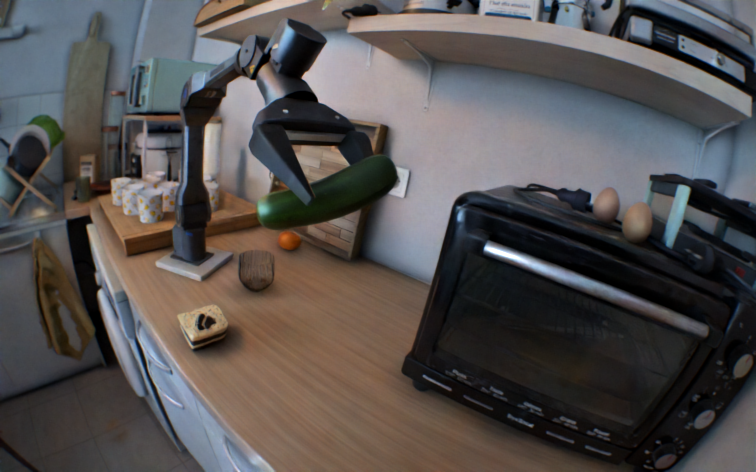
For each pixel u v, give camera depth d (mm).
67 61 888
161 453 861
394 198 857
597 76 432
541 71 537
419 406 434
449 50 581
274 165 278
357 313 657
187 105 545
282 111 302
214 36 946
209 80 481
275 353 492
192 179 630
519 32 399
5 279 616
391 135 822
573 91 543
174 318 503
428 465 330
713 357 196
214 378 404
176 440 873
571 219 362
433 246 819
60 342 860
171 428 845
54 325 805
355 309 670
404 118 790
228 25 816
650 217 285
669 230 294
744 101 195
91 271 1409
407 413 418
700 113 317
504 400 375
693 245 244
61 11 699
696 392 208
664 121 435
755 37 156
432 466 329
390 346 569
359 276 821
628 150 502
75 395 888
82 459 628
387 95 802
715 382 190
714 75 228
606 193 359
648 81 335
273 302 635
